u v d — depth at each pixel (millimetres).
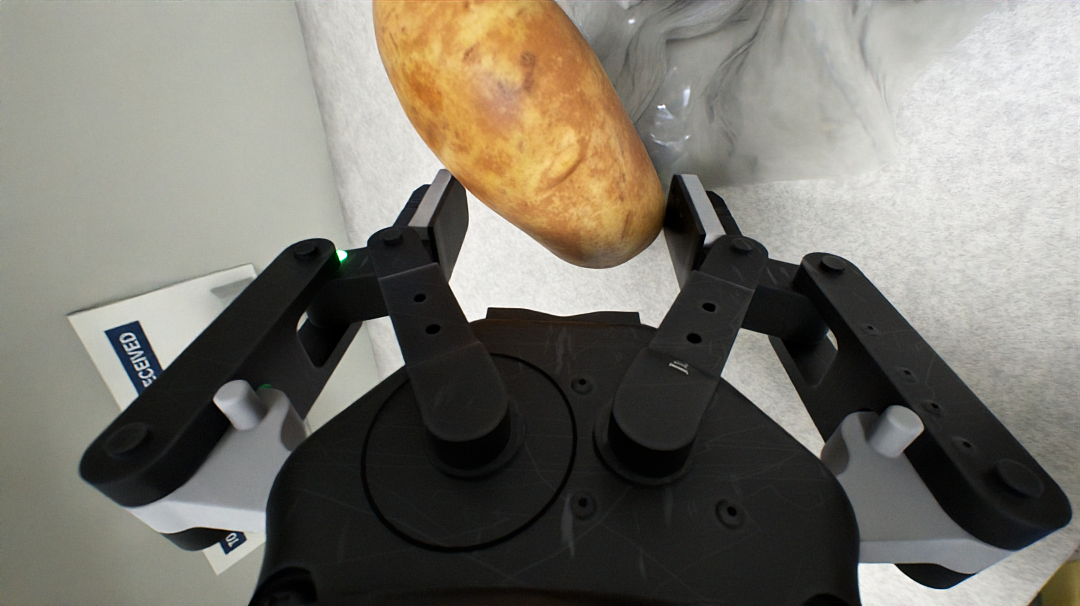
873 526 61
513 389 71
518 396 70
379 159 401
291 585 51
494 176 106
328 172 466
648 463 57
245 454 69
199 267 398
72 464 365
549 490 58
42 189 311
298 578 53
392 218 423
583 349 78
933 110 159
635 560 52
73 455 364
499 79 93
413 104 107
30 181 305
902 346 78
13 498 342
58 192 317
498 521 55
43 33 292
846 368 82
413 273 85
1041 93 142
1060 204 148
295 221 453
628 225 120
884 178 175
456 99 97
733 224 119
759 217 210
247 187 411
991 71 147
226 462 68
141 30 328
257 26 383
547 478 60
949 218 167
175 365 74
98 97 320
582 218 113
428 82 99
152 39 334
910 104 162
